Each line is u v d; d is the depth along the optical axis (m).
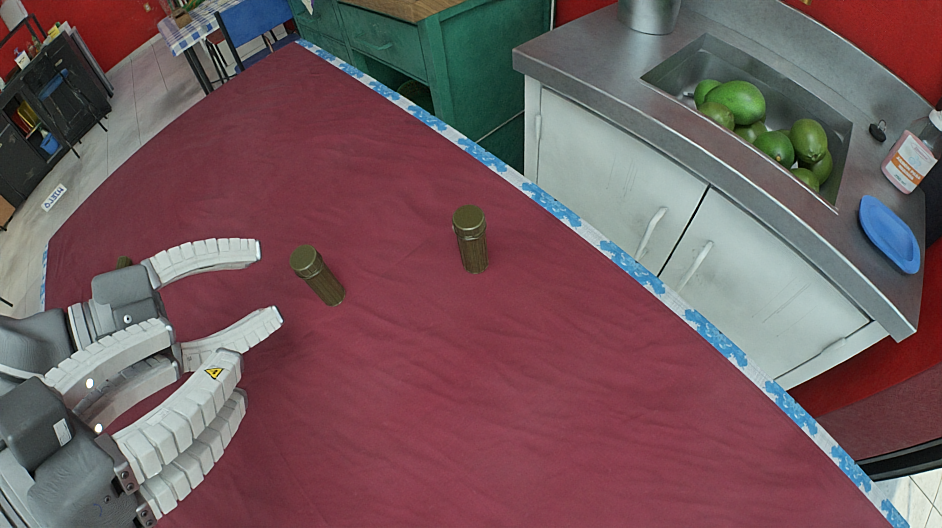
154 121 2.181
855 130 0.401
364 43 0.793
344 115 0.594
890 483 0.712
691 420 0.324
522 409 0.349
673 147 0.419
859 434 0.401
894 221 0.299
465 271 0.428
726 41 0.519
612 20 0.553
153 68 2.849
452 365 0.376
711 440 0.311
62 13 2.165
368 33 0.820
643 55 0.490
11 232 1.931
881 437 0.359
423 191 0.491
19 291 1.522
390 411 0.357
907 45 0.290
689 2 0.574
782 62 0.493
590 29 0.535
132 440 0.123
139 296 0.226
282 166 0.547
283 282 0.440
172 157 0.615
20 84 1.568
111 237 0.527
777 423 0.306
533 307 0.400
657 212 0.529
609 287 0.403
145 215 0.540
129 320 0.202
